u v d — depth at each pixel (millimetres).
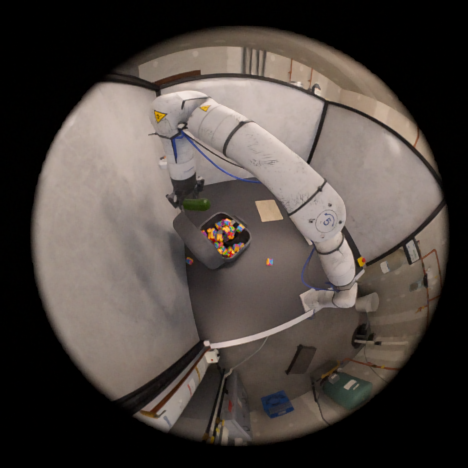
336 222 133
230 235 660
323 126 623
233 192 998
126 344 97
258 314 539
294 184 126
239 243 711
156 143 415
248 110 544
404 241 238
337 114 404
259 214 872
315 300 447
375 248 526
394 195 281
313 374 629
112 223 179
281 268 668
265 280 634
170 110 88
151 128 328
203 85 306
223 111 98
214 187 1039
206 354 674
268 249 731
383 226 432
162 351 187
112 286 140
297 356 840
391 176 257
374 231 525
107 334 68
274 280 633
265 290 606
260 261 692
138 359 96
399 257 451
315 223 142
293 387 575
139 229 300
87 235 97
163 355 179
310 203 131
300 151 928
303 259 693
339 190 802
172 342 256
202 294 590
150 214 383
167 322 292
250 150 120
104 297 107
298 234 788
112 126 95
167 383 93
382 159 274
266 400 469
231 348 1005
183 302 479
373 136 243
